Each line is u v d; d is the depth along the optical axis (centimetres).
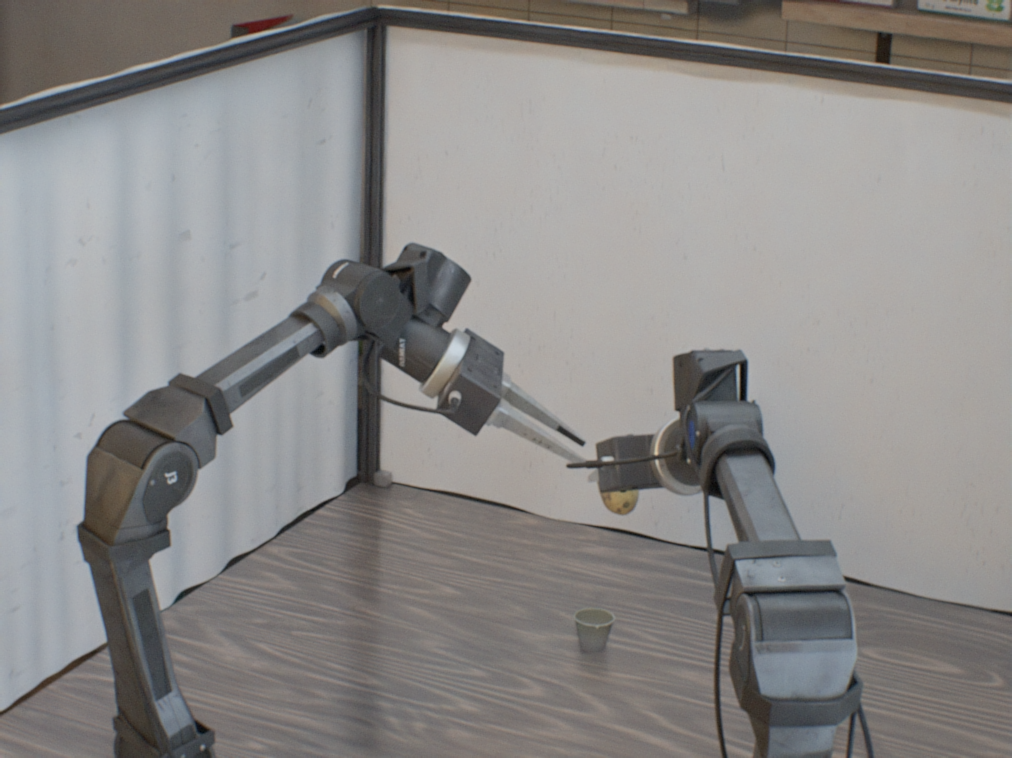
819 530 269.8
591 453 281.4
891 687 240.6
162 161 240.3
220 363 190.7
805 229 259.5
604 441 194.1
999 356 252.8
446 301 203.6
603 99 267.4
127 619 180.2
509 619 255.5
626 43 260.6
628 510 204.7
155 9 382.1
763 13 329.1
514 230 278.0
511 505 305.9
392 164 283.8
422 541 277.1
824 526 269.4
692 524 277.7
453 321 286.6
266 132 260.5
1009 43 288.1
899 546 264.8
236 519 269.4
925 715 234.2
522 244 277.8
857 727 231.3
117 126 231.1
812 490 268.6
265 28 360.6
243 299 262.6
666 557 274.4
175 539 255.9
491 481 290.4
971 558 261.0
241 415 266.4
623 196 269.7
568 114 269.8
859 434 264.0
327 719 229.9
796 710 154.7
